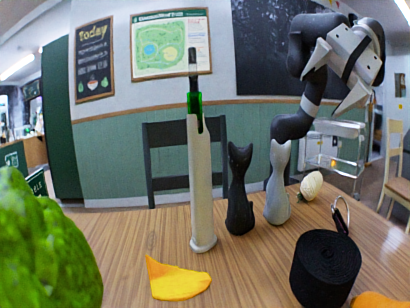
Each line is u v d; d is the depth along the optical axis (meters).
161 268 0.191
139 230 0.276
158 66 1.757
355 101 0.165
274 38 1.813
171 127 0.731
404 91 1.905
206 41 1.757
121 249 0.232
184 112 1.888
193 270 0.197
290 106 1.999
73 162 1.985
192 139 0.203
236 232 0.245
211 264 0.204
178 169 1.998
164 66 1.764
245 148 0.243
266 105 1.966
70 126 1.896
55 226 0.084
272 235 0.237
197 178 0.210
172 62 1.765
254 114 1.972
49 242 0.071
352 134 1.193
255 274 0.180
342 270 0.108
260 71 1.876
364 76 0.163
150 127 0.721
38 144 3.556
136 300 0.156
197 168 0.208
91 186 1.924
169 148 1.943
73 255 0.086
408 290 0.054
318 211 0.264
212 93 1.885
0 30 1.108
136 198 2.009
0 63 1.863
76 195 2.071
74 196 2.070
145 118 1.855
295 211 0.281
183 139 0.745
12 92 3.186
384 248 0.130
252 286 0.165
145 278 0.186
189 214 0.316
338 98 2.049
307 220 0.250
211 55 1.789
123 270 0.195
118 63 1.711
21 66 2.671
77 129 1.779
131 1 1.584
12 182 0.071
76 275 0.080
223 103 1.911
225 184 0.757
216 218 0.298
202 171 0.210
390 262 0.106
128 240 0.251
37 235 0.065
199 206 0.216
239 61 1.834
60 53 1.691
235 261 0.204
